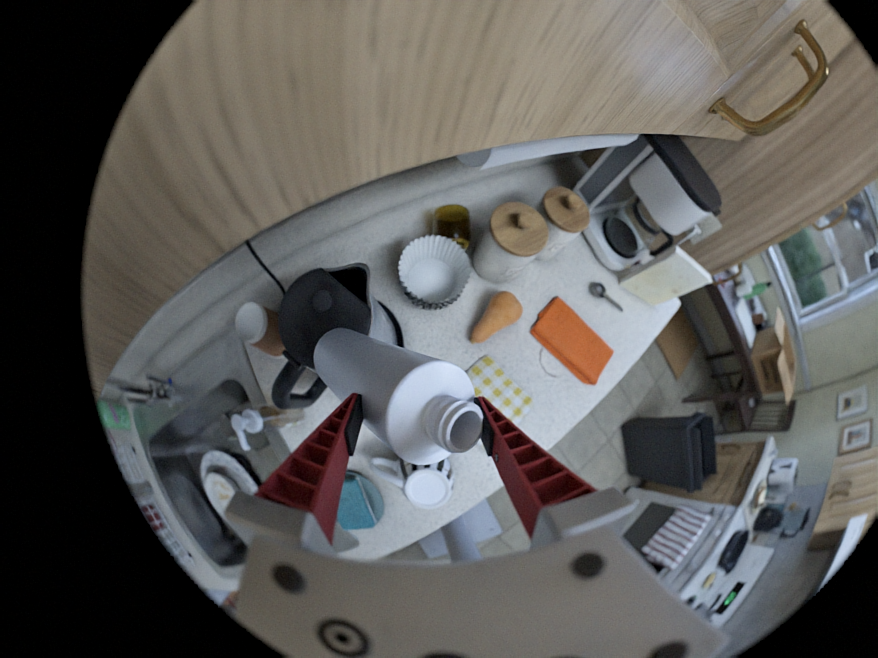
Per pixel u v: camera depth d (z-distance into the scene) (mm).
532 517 59
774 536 485
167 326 213
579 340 592
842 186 221
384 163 58
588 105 81
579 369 566
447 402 102
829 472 463
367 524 289
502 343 538
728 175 497
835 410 768
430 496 293
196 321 290
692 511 812
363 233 508
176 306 222
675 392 1840
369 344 142
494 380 495
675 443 1132
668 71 75
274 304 392
